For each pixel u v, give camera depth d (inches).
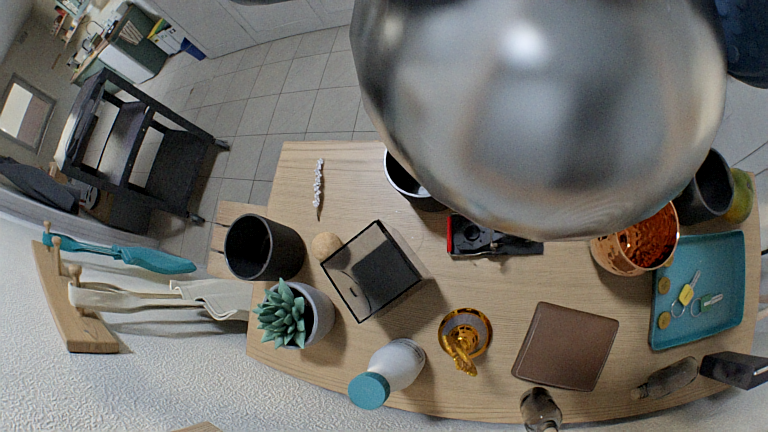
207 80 87.95
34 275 9.27
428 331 12.76
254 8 67.85
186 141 68.88
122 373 7.41
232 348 16.46
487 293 12.57
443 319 12.55
